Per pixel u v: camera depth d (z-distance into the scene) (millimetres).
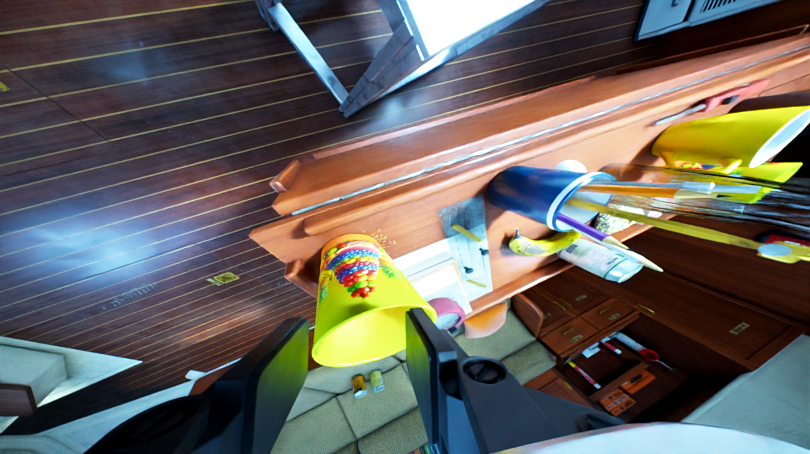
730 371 1164
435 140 308
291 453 1095
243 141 668
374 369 1181
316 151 763
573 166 232
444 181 190
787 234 1029
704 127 280
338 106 708
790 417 956
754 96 364
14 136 502
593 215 210
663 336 1396
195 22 502
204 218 756
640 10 910
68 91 493
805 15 754
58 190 581
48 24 436
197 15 498
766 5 798
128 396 1119
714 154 278
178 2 478
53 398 955
